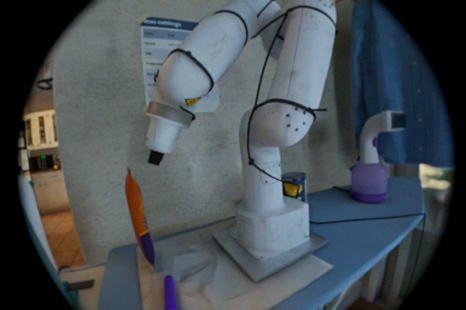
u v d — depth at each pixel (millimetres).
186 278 316
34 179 3077
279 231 352
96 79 438
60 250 1979
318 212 543
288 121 256
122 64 462
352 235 399
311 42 248
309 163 799
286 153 736
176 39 517
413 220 413
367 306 1049
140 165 506
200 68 261
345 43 865
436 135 502
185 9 519
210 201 608
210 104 581
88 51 420
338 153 885
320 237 393
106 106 455
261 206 366
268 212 363
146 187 517
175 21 510
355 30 685
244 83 629
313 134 796
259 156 354
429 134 562
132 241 509
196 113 564
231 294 274
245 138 360
